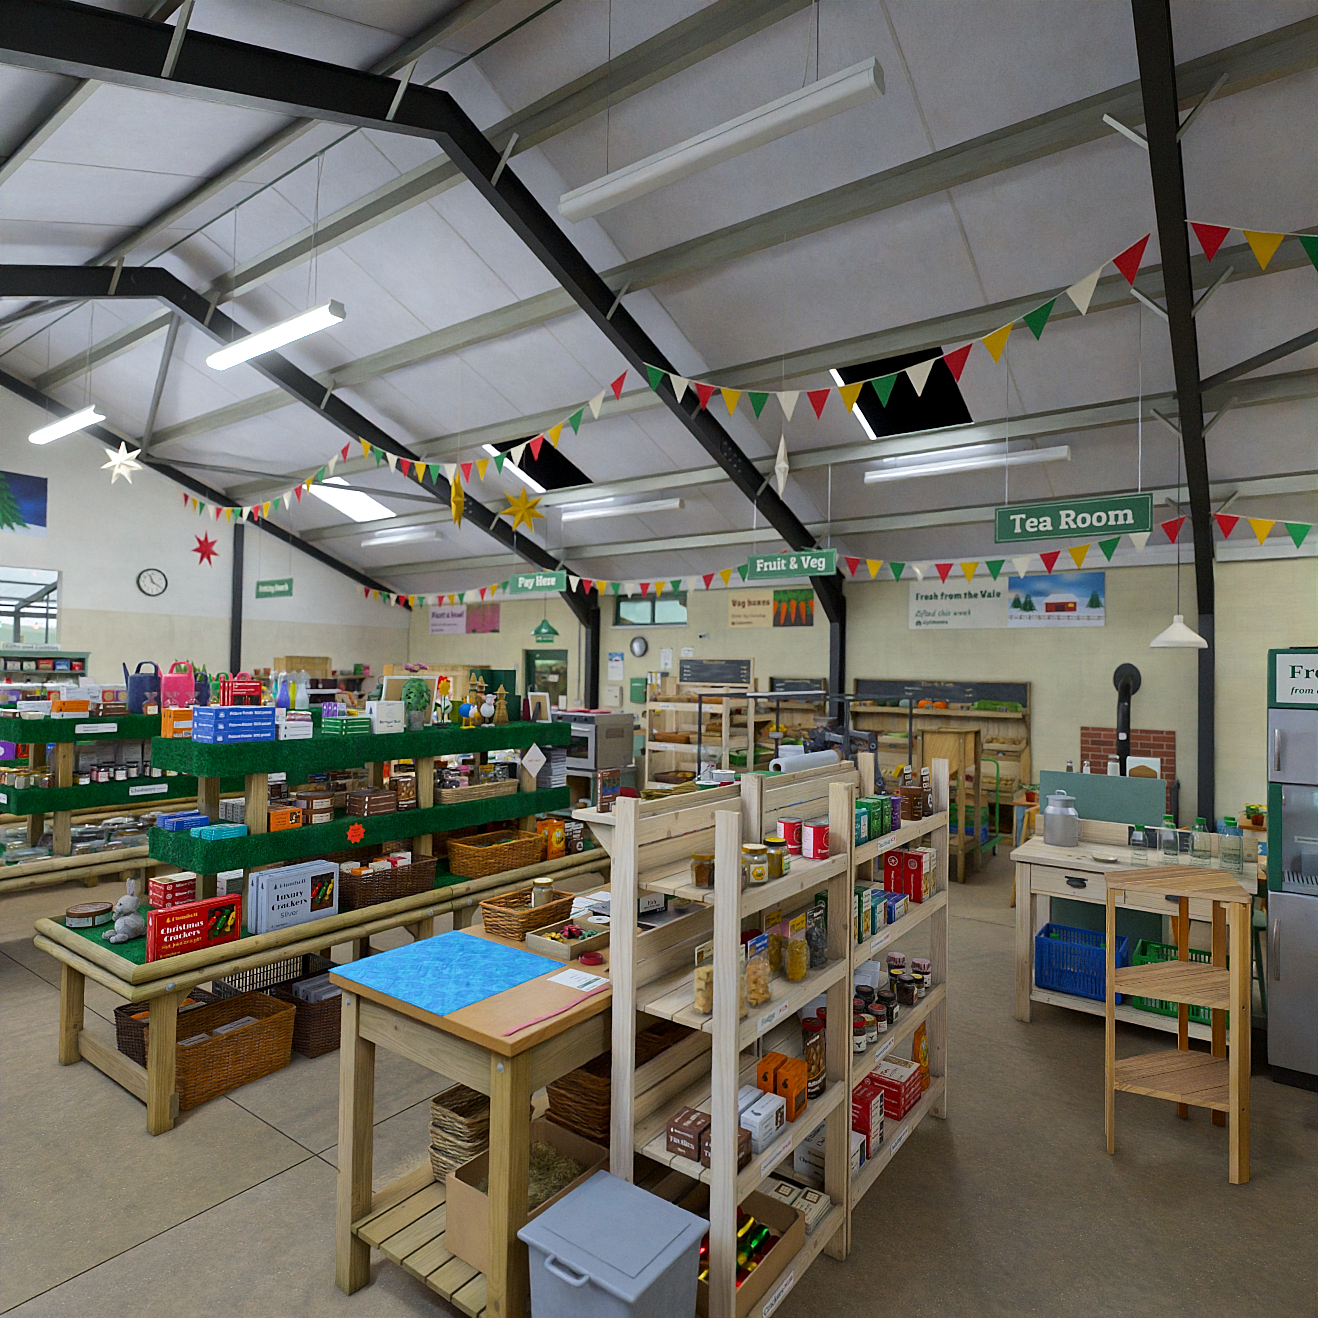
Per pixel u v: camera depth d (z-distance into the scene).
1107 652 8.652
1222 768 8.040
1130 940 4.615
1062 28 4.263
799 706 10.406
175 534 12.246
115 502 11.604
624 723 7.510
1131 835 4.459
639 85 4.946
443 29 4.531
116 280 7.310
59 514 11.064
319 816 3.875
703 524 10.233
